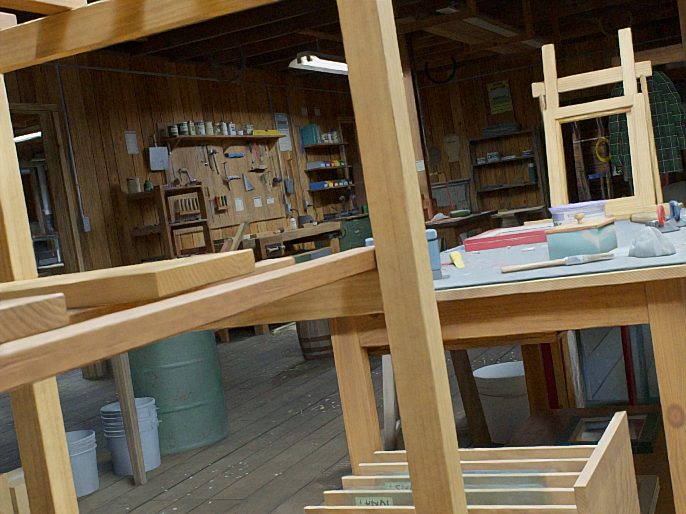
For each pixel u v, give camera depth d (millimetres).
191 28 8032
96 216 7670
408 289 838
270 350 7446
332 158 11850
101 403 6232
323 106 11787
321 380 5839
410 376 847
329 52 10177
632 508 1635
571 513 1423
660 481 2474
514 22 9928
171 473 4175
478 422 3092
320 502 3445
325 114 11813
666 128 5734
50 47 981
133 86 8316
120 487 4079
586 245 1991
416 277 833
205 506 3615
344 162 12126
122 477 4243
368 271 861
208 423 4616
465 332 1909
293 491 3629
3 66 1010
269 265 875
